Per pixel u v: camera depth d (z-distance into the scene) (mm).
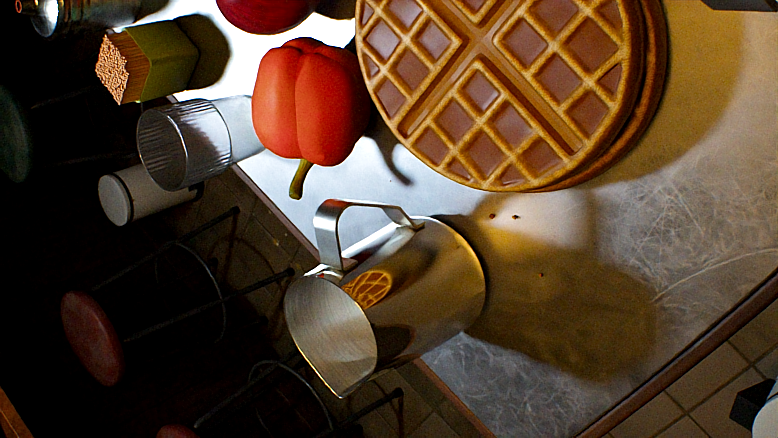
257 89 470
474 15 380
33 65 2830
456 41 393
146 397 2114
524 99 382
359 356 487
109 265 2369
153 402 2112
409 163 499
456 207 486
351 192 545
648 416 1538
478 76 394
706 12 335
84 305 1826
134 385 2124
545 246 450
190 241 2504
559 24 352
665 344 417
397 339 426
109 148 2162
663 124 373
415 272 443
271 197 610
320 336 483
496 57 386
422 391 1992
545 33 357
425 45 410
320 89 447
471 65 393
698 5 337
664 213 390
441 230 475
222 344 2344
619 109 347
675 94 362
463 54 398
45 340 2097
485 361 517
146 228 2517
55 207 2433
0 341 2024
